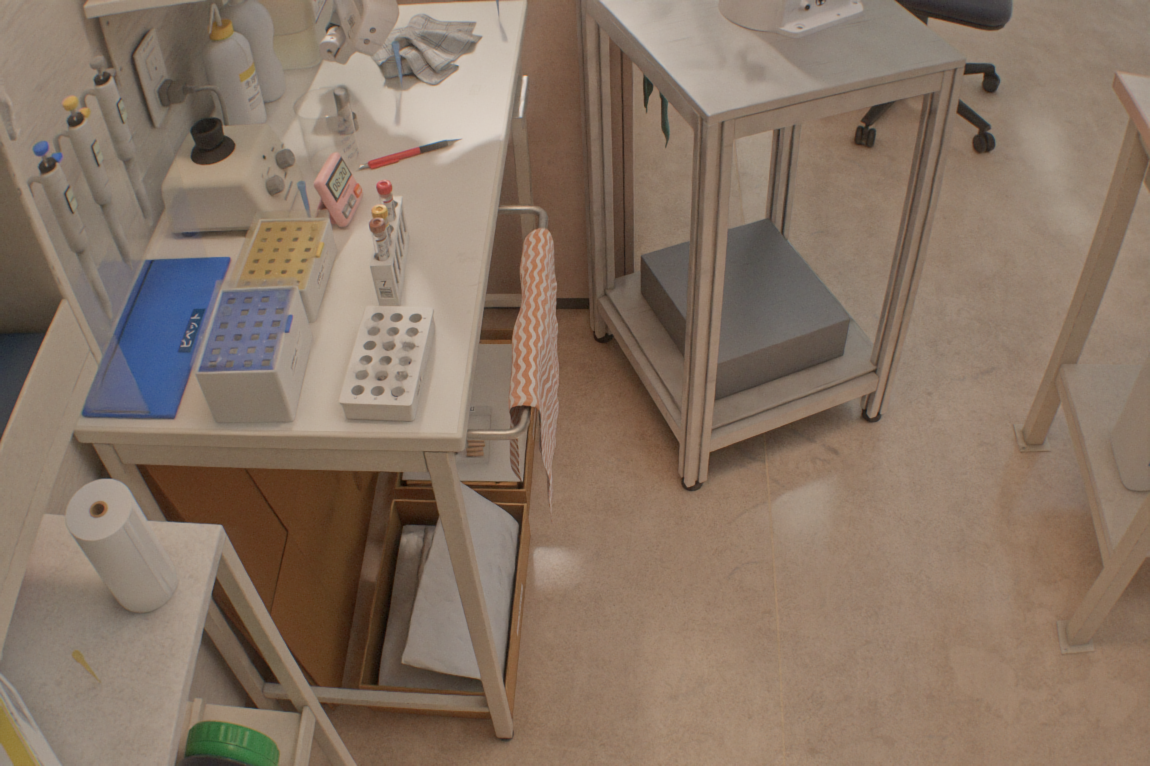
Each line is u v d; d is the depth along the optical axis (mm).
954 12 2362
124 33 1230
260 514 1535
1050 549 1880
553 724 1722
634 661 1793
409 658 1647
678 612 1851
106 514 777
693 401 1817
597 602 1872
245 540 1478
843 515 1964
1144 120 1367
